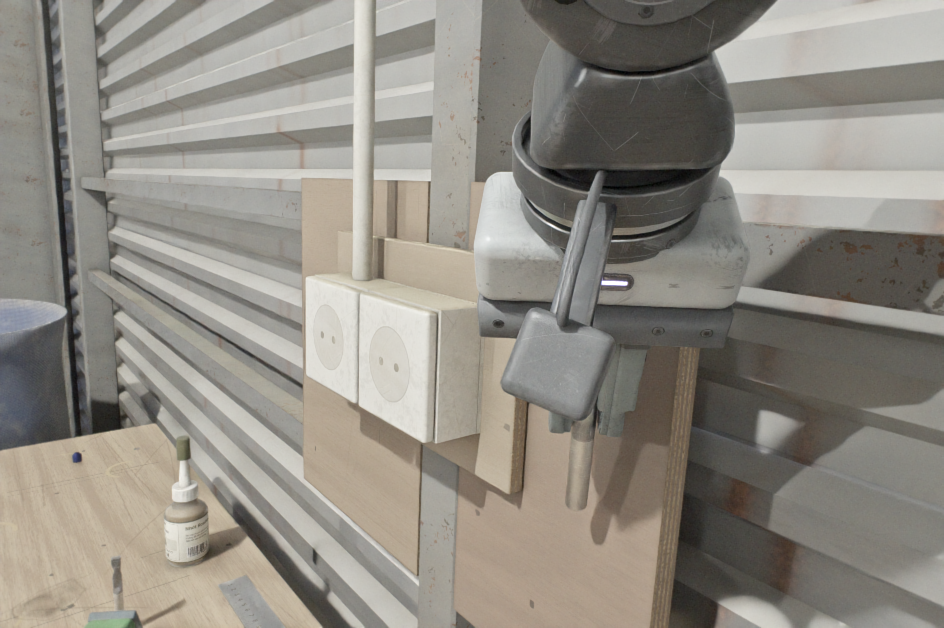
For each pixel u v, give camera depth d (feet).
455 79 1.427
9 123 6.740
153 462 3.117
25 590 2.125
